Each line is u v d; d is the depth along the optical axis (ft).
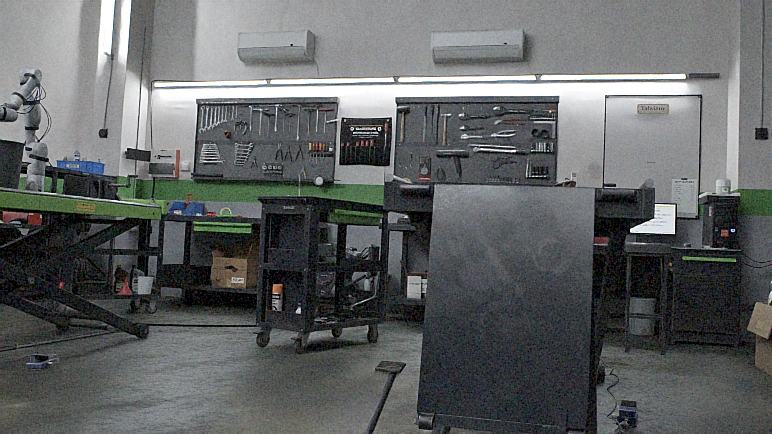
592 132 21.077
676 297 17.418
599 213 5.448
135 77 24.372
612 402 10.207
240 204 23.959
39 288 11.613
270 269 13.998
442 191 5.675
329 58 23.398
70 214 14.992
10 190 10.731
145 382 10.107
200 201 24.362
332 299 20.455
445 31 21.780
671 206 19.565
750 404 10.375
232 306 21.910
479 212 5.560
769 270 18.246
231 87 24.286
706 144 20.219
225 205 24.104
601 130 21.011
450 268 5.516
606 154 20.892
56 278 17.919
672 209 19.545
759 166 18.442
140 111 24.734
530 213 5.458
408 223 19.654
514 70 21.783
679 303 17.392
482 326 5.353
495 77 21.720
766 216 18.334
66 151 25.938
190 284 21.454
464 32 21.571
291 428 8.046
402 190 5.783
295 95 23.645
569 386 5.099
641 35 20.849
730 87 19.791
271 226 14.005
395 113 22.705
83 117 25.820
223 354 12.892
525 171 21.463
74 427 7.578
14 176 11.372
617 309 20.624
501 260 5.431
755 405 10.313
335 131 23.091
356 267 14.679
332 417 8.649
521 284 5.352
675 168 20.364
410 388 10.635
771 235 18.278
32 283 11.398
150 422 7.971
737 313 17.029
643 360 14.427
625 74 20.913
